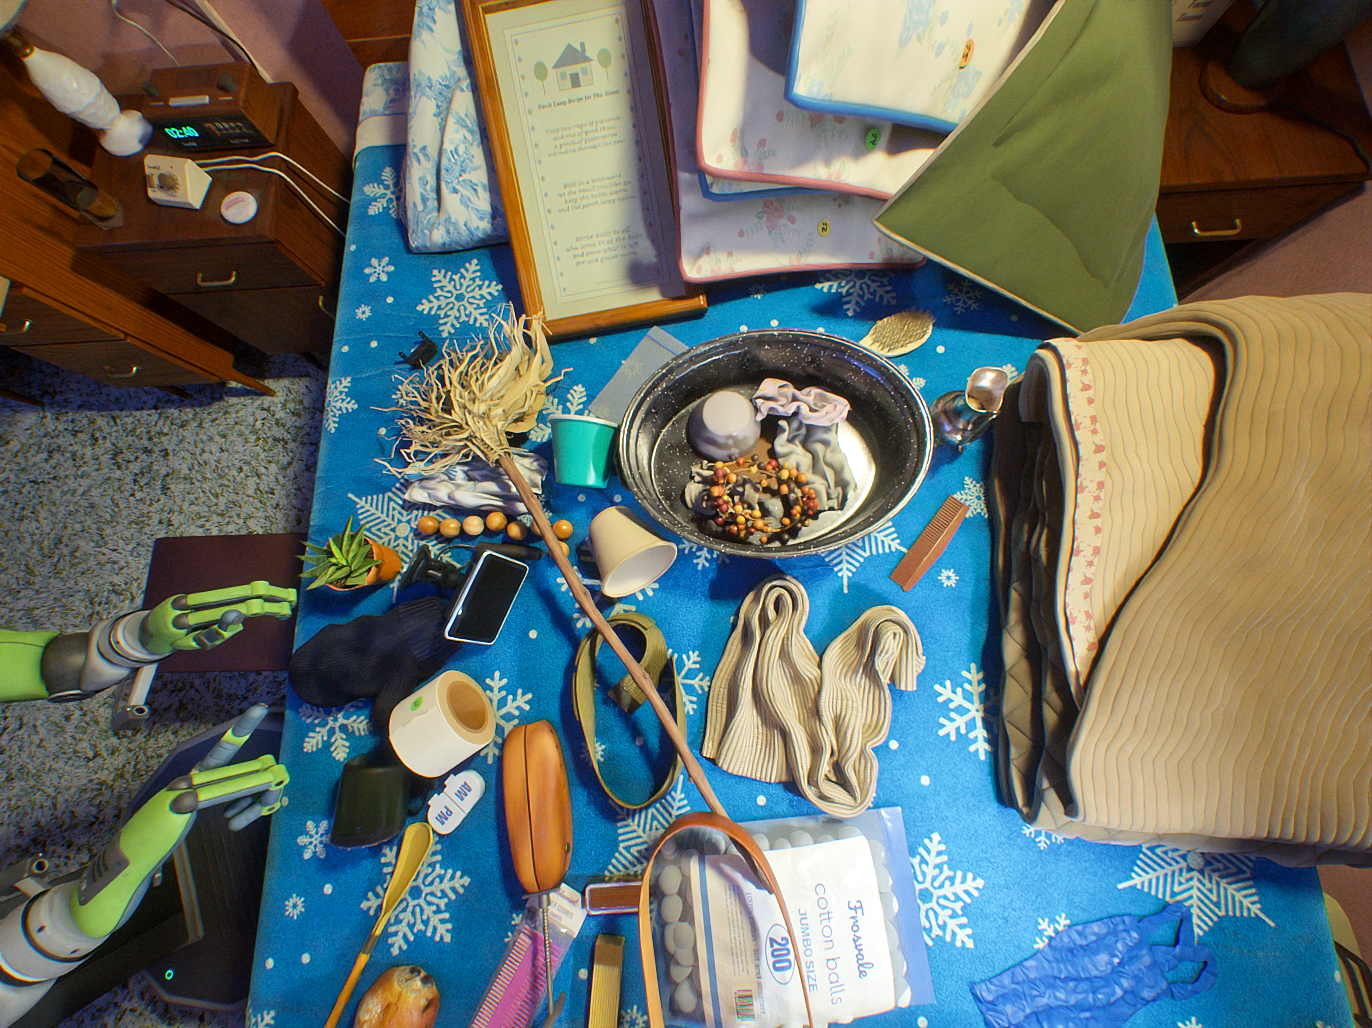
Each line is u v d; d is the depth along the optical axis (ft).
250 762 1.386
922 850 1.950
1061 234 1.969
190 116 2.853
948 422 2.057
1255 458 1.535
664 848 1.911
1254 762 1.523
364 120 2.822
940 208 1.850
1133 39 1.576
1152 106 1.743
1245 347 1.601
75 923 1.108
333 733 2.168
